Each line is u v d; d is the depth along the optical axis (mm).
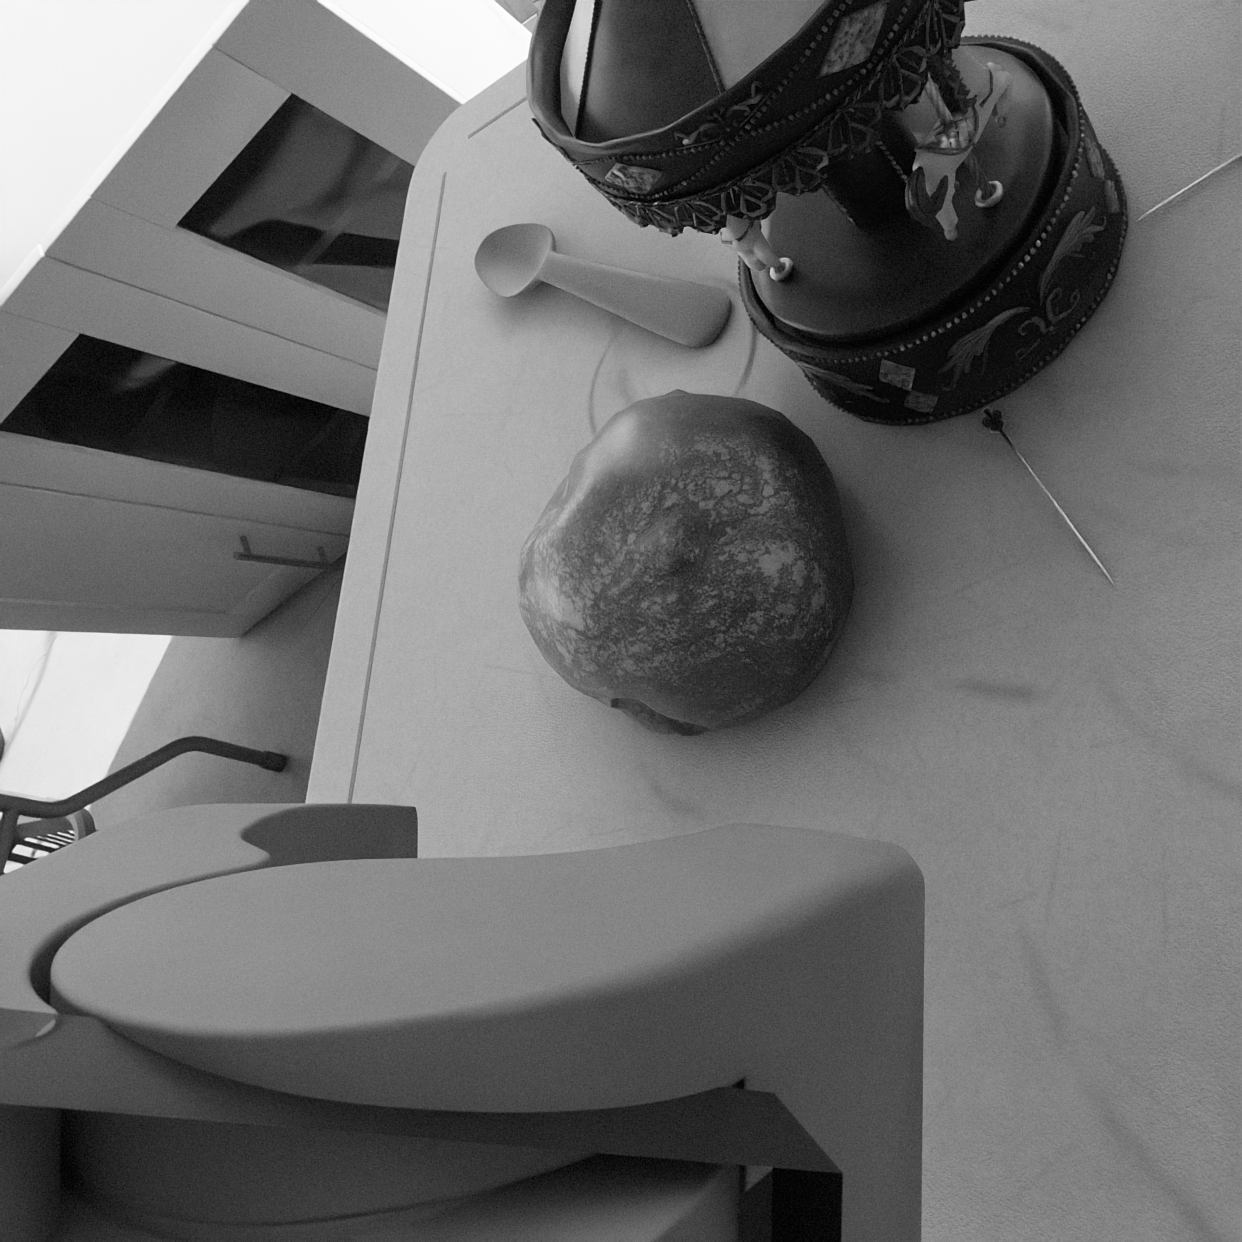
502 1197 68
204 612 1853
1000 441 273
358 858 149
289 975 73
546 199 452
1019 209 245
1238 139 259
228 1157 63
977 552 266
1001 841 238
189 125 965
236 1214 63
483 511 405
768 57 186
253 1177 63
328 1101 64
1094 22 299
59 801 1465
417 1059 66
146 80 956
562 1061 70
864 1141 102
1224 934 205
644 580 258
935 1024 234
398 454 458
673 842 114
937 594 269
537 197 457
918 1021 121
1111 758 229
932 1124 227
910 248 260
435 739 376
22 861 1937
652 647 260
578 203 435
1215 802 214
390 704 400
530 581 286
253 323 1236
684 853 109
